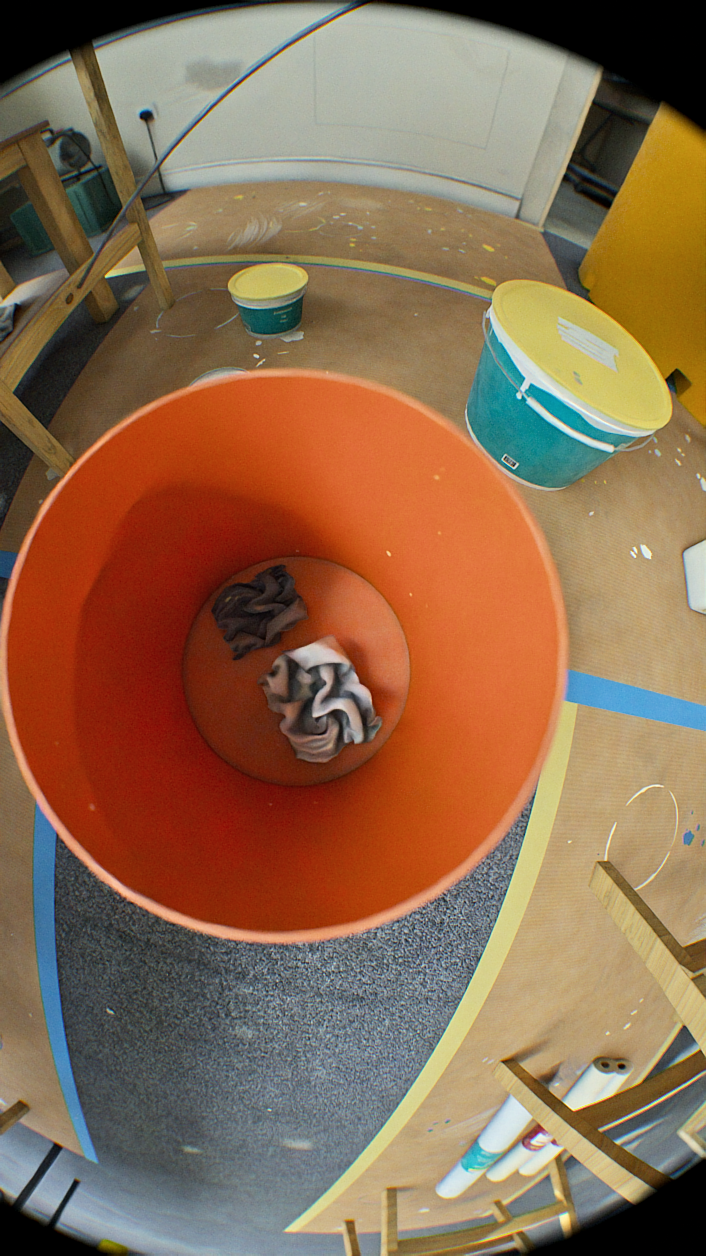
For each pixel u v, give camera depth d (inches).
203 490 12.85
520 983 16.26
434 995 16.43
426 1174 11.47
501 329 13.14
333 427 10.51
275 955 17.08
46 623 9.31
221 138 21.28
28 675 8.43
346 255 25.00
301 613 18.09
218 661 19.37
